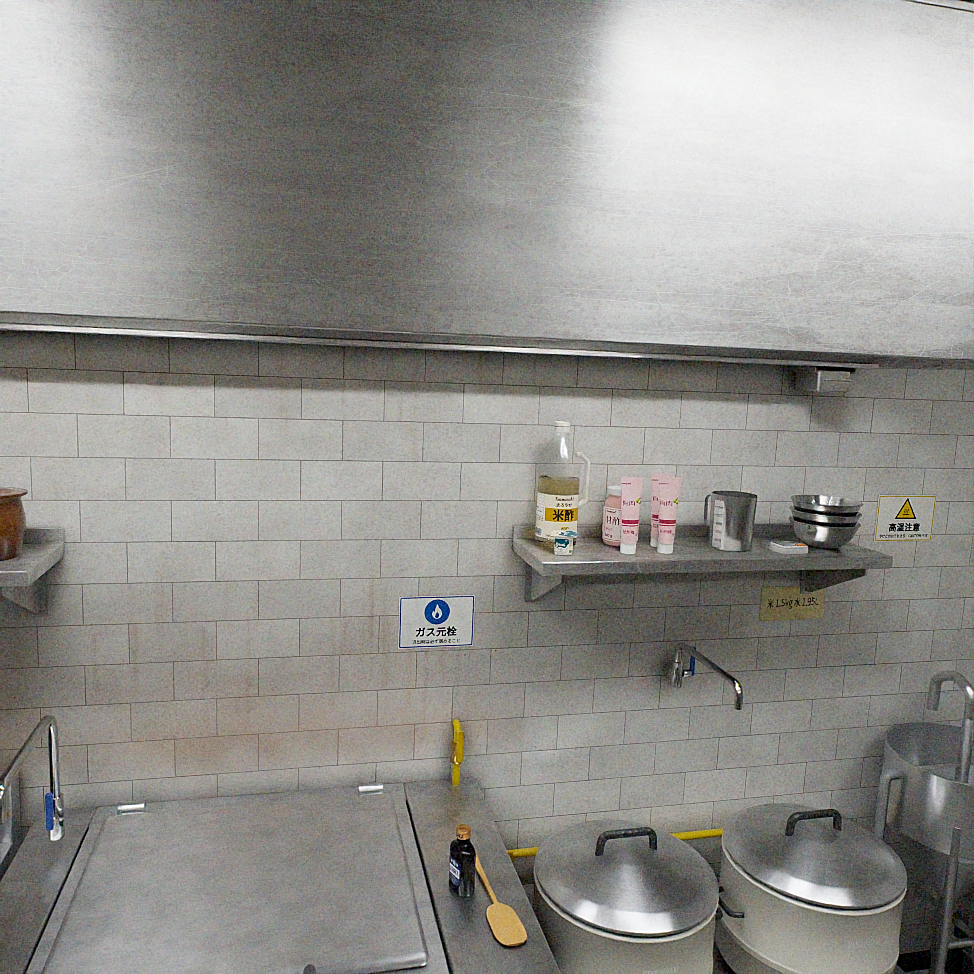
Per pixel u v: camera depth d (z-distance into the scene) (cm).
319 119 96.8
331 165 97.8
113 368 183.4
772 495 226.6
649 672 226.0
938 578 243.7
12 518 167.4
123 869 166.5
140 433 186.7
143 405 186.0
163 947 145.0
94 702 193.2
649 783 231.3
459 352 200.7
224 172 95.3
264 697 202.3
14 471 181.9
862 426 229.9
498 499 208.6
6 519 166.3
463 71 99.7
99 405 183.9
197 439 189.7
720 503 205.4
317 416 195.2
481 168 101.9
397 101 98.5
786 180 111.5
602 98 104.1
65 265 92.9
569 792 225.9
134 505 188.7
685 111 106.8
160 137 93.2
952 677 227.2
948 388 234.6
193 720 199.2
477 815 199.2
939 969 215.0
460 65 99.5
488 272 104.0
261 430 192.7
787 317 114.6
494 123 101.5
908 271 117.9
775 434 224.0
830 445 228.5
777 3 107.5
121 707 194.8
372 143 98.5
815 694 239.7
